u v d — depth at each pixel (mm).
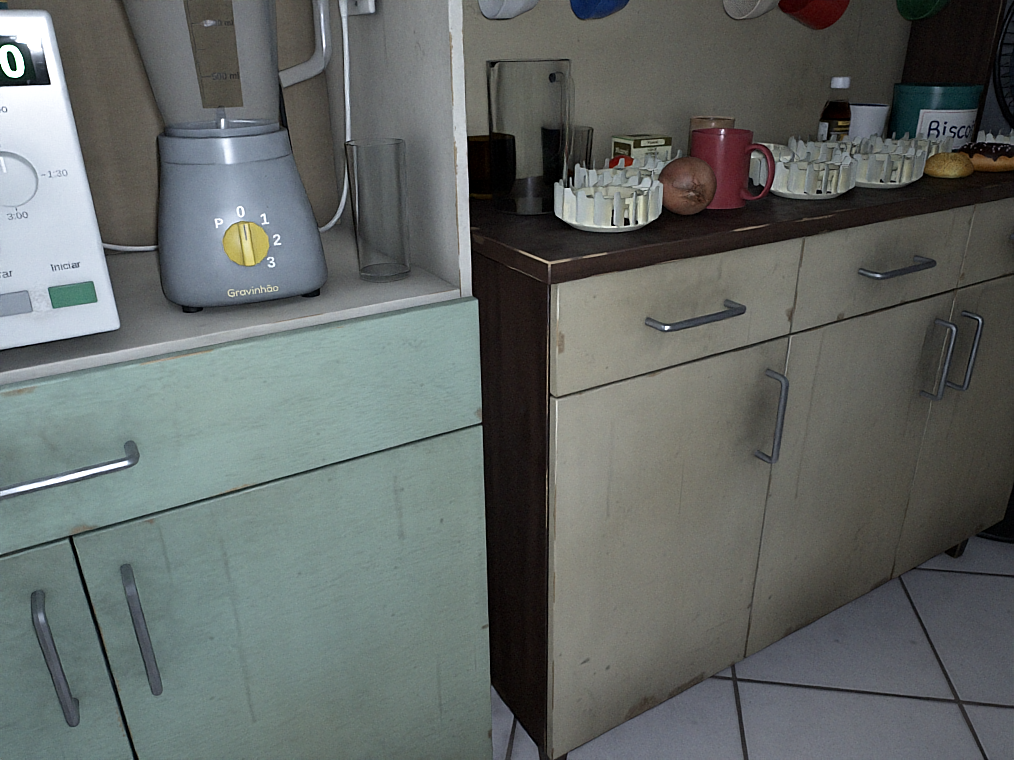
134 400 668
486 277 964
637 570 1065
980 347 1344
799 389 1114
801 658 1443
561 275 816
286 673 851
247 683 829
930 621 1528
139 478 694
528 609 1069
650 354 935
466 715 1025
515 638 1130
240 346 700
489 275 956
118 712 762
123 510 696
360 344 760
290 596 819
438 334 802
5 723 707
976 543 1760
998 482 1573
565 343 861
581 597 1024
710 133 1072
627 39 1247
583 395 902
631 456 980
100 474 640
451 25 715
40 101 579
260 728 858
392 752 978
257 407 728
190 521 732
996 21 1438
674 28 1286
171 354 679
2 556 659
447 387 830
